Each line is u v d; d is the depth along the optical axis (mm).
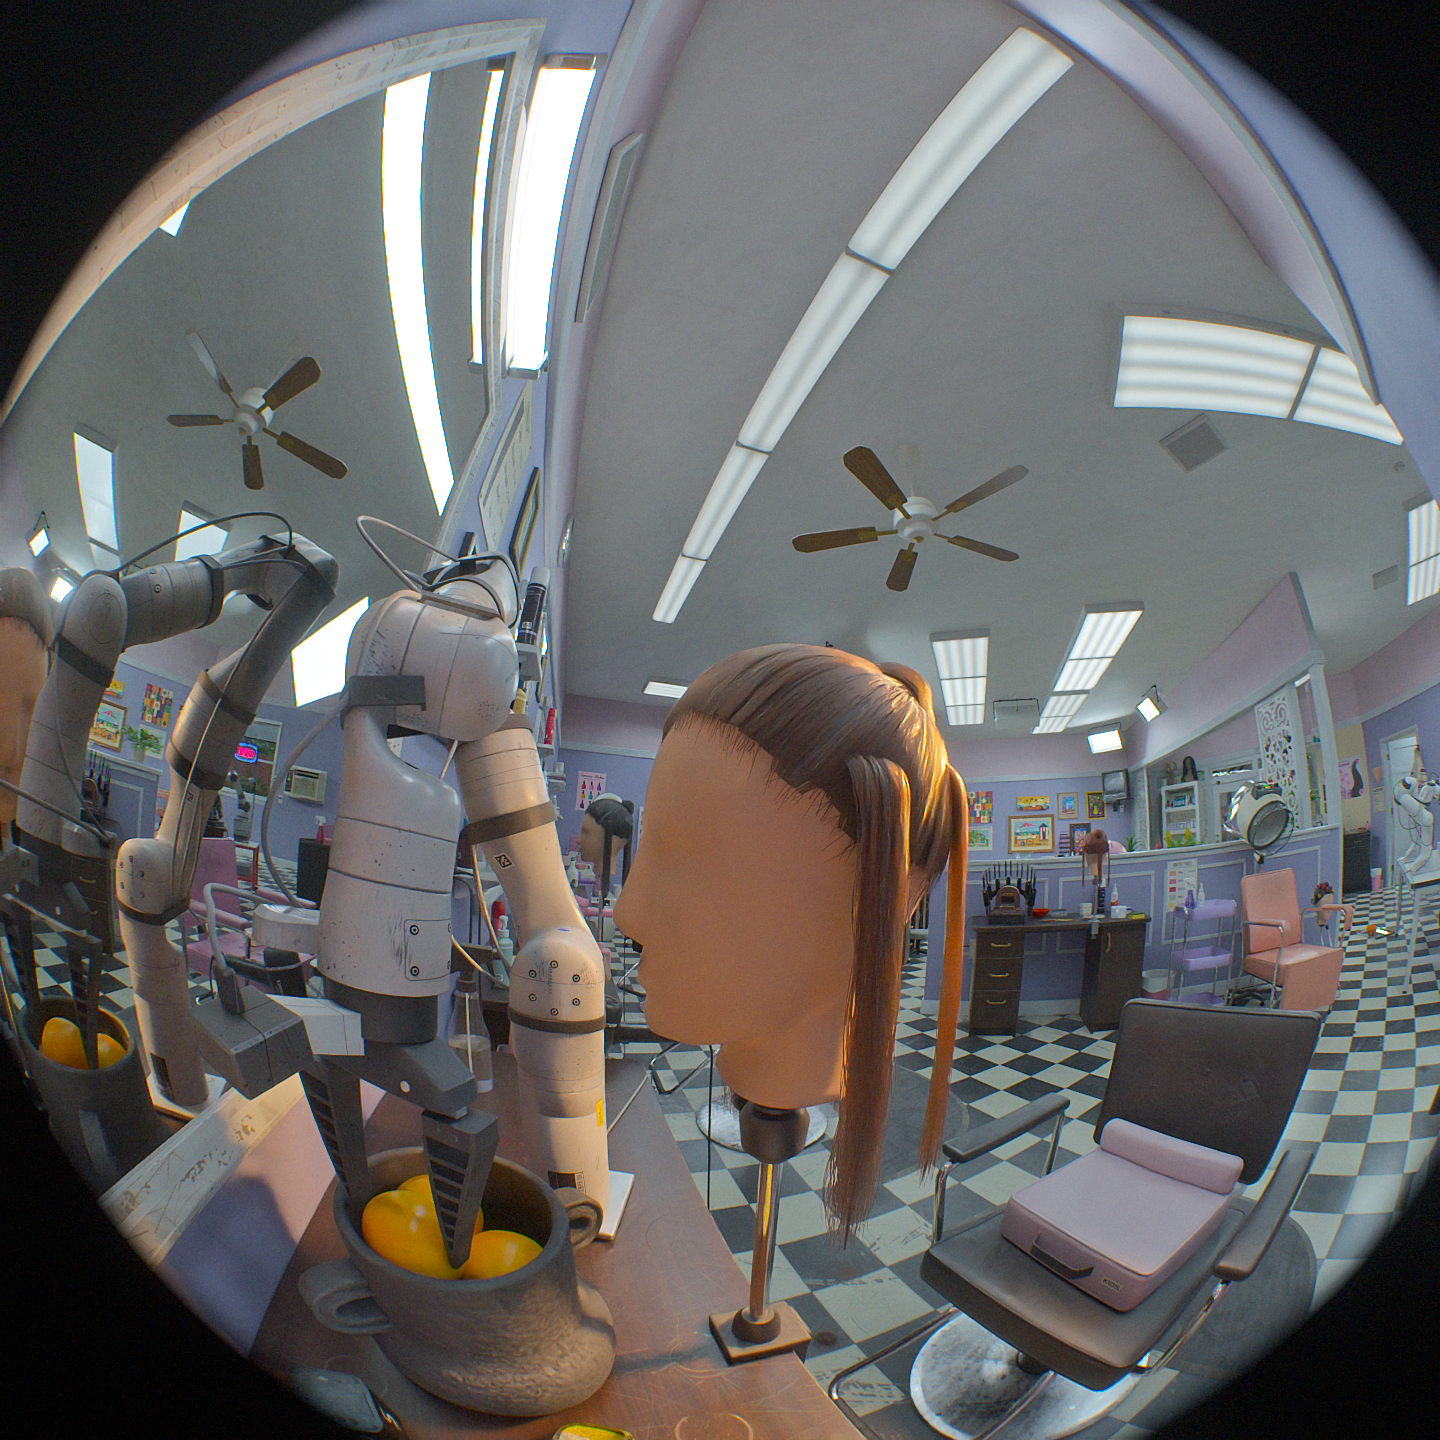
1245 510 2085
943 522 3011
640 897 251
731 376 2010
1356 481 1277
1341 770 3798
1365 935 1715
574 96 233
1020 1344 228
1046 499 2601
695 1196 409
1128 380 1517
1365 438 959
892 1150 1425
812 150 902
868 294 1457
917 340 1705
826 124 790
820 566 3700
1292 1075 336
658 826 248
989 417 2073
